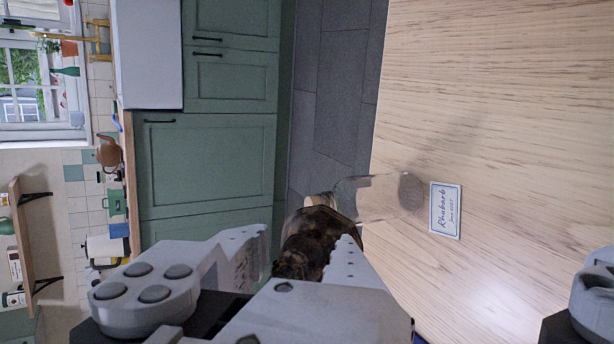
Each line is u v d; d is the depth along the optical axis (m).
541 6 0.225
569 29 0.213
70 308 2.492
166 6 1.734
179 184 2.019
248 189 2.218
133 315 0.073
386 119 0.355
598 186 0.207
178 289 0.080
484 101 0.263
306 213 0.166
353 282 0.103
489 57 0.258
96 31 2.079
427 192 0.317
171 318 0.078
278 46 2.052
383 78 0.354
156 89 1.812
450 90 0.288
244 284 0.135
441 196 0.302
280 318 0.075
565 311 0.090
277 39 2.038
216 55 1.873
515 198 0.249
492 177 0.263
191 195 2.067
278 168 2.337
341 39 1.757
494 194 0.262
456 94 0.284
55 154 2.208
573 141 0.216
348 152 1.779
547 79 0.226
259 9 1.957
